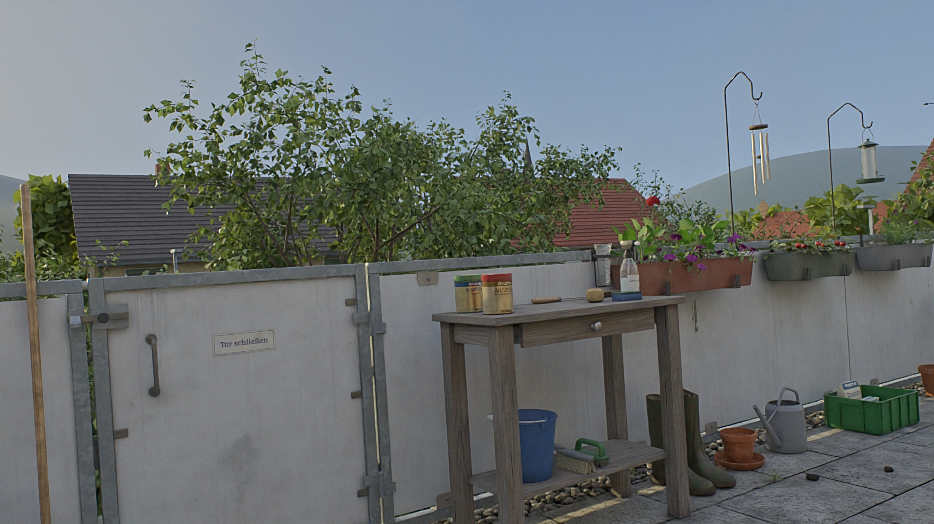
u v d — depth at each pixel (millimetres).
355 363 2421
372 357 2460
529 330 2194
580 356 2959
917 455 3076
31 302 1873
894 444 3263
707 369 3392
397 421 2489
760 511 2542
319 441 2343
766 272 3665
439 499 2568
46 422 1917
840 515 2458
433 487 2560
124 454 2027
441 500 2572
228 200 9741
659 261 3192
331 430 2367
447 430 2408
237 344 2206
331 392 2371
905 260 4084
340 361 2391
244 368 2217
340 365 2391
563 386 2904
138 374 2053
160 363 2086
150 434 2065
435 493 2563
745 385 3544
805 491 2717
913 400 3588
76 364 1953
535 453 2276
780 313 3720
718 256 3338
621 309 2357
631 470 3133
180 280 2110
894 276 4363
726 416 3458
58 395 1934
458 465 2366
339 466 2378
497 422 2135
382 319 2469
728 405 3468
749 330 3575
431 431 2562
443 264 2606
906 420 3544
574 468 2419
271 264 11848
